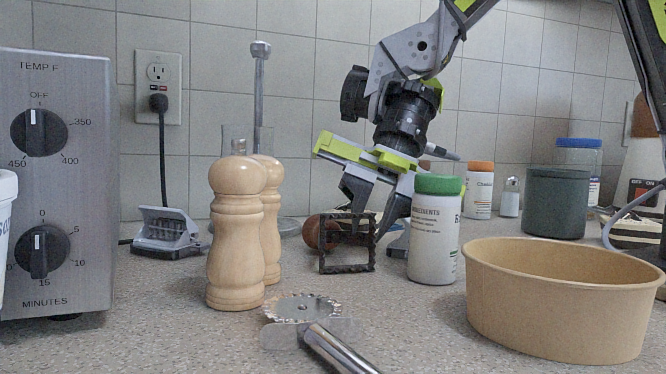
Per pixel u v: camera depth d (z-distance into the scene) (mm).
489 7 569
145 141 736
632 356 331
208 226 698
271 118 811
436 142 953
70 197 320
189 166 767
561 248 441
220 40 762
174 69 735
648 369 320
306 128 839
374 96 568
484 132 999
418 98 559
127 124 723
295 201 848
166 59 729
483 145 1002
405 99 560
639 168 961
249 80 788
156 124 739
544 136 1068
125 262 517
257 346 328
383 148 532
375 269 534
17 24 652
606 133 1147
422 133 548
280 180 458
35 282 317
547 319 323
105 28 695
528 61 1022
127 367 292
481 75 977
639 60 518
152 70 721
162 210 545
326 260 563
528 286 326
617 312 314
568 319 317
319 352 306
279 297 395
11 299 313
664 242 511
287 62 810
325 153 548
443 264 479
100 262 332
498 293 344
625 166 999
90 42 690
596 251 421
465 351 335
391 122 546
